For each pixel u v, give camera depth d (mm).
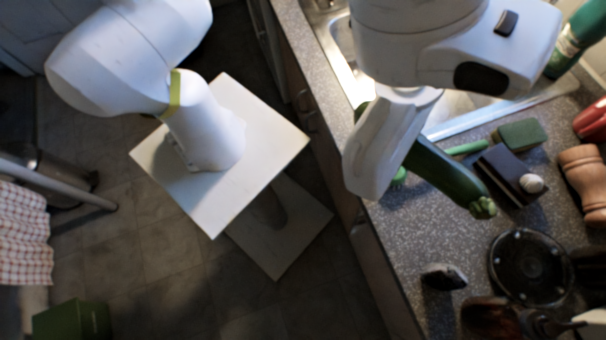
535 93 643
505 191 554
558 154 566
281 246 1452
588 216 516
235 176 700
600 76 641
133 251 1506
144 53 387
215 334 1340
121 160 1707
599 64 635
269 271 1412
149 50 390
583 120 580
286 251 1441
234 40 1987
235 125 684
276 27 1230
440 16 159
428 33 167
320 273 1405
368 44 192
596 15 526
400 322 856
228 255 1466
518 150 587
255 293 1392
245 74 1874
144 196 1614
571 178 543
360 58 214
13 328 1248
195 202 683
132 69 384
